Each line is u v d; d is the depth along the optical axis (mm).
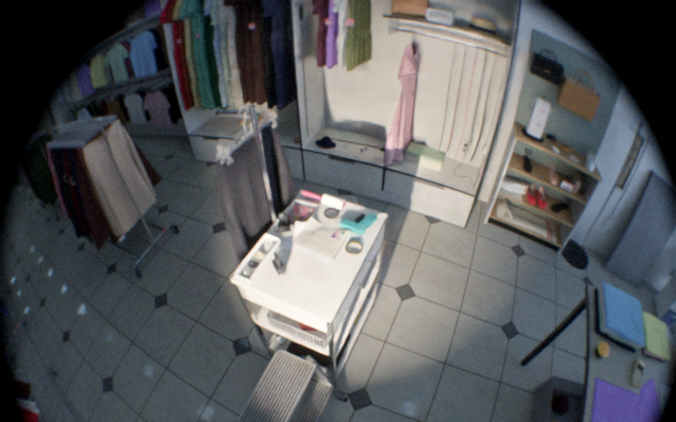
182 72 2326
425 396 1754
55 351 1816
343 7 1474
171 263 2343
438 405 1717
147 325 2013
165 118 3017
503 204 2456
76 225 1947
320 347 1497
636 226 1819
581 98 1394
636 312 958
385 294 2164
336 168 2632
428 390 1774
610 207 1996
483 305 2102
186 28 1859
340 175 2677
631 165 1373
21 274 2336
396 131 2122
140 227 2615
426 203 2524
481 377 1802
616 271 2212
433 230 2511
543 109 1583
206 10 1602
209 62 2141
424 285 2204
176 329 2003
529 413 1631
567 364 1797
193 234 2521
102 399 1648
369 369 1862
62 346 1852
